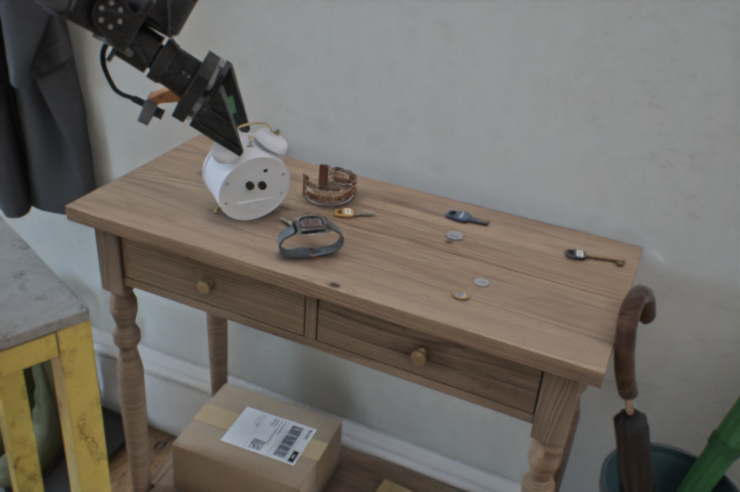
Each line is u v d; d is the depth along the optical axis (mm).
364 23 1253
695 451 1347
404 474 1564
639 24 1089
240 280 1136
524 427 1475
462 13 1181
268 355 1674
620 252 1172
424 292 1040
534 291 1062
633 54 1108
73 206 1177
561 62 1153
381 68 1274
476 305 1022
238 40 1363
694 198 1161
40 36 1421
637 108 1137
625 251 1176
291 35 1316
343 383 1619
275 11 1309
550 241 1187
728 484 1243
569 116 1182
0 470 1694
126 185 1248
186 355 1783
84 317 932
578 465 1461
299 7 1287
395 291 1037
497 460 1537
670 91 1110
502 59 1186
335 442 1516
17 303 931
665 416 1340
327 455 1480
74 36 1509
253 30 1342
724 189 1138
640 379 1329
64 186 1629
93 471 1044
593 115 1167
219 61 1093
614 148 1176
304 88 1350
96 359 1883
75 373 958
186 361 1786
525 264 1122
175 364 1794
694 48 1074
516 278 1087
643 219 1205
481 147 1262
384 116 1310
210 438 1461
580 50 1135
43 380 1716
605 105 1154
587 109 1167
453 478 1581
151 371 1816
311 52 1314
